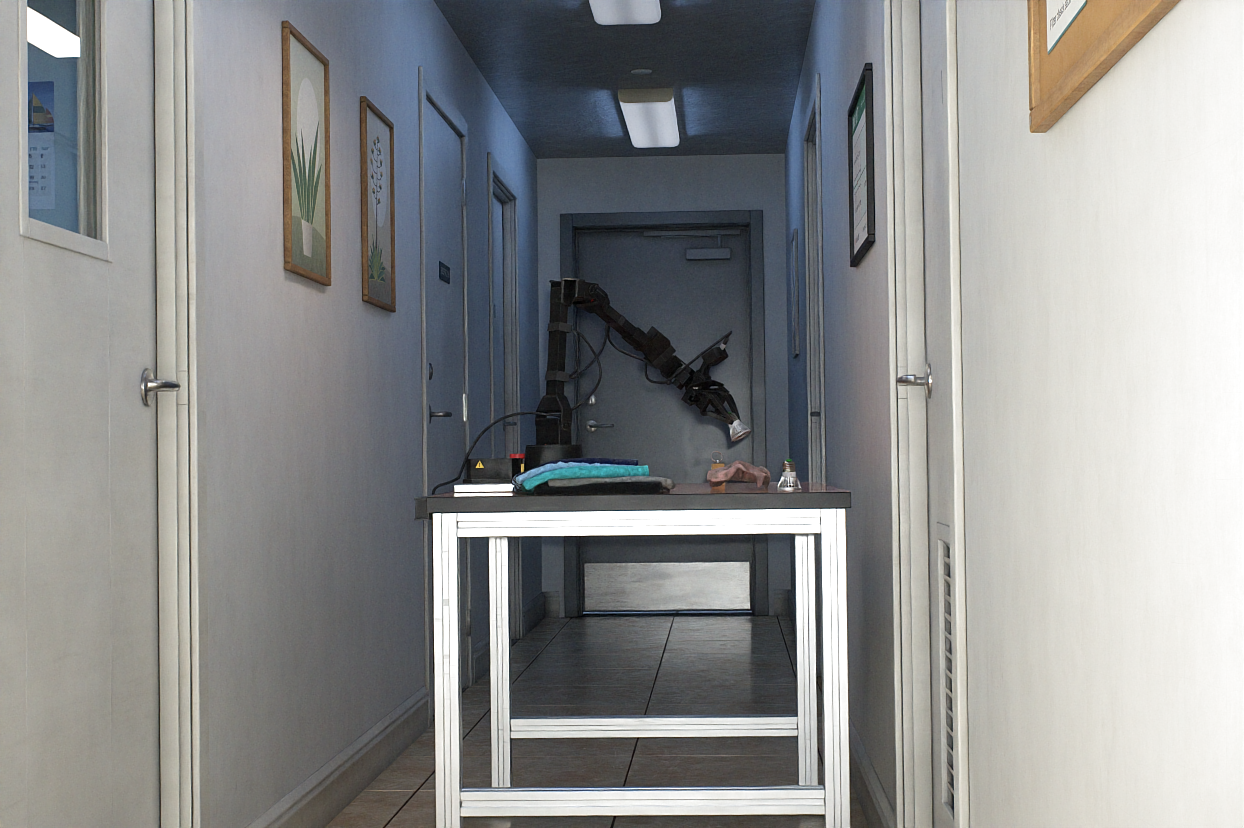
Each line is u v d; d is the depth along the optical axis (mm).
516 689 6938
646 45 7178
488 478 4114
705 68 7628
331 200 4685
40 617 2808
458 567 3657
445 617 3652
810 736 4581
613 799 3622
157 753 3373
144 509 3318
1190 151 1347
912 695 3616
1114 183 1608
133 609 3248
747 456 10006
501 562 4618
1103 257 1659
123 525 3201
